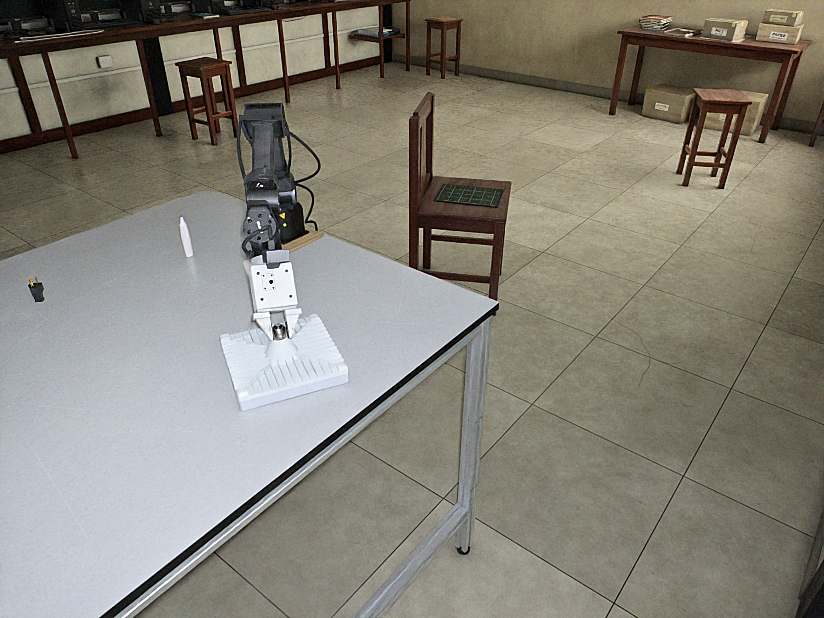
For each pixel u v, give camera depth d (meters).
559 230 3.823
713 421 2.391
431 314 1.377
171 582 0.880
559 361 2.703
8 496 0.940
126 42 5.400
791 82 5.431
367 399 1.135
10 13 4.497
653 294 3.188
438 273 2.947
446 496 2.071
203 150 5.033
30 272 1.518
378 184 4.441
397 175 4.597
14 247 3.562
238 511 0.930
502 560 1.868
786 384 2.585
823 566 1.622
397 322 1.349
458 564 1.855
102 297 1.424
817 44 5.281
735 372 2.649
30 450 1.020
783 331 2.915
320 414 1.099
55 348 1.257
